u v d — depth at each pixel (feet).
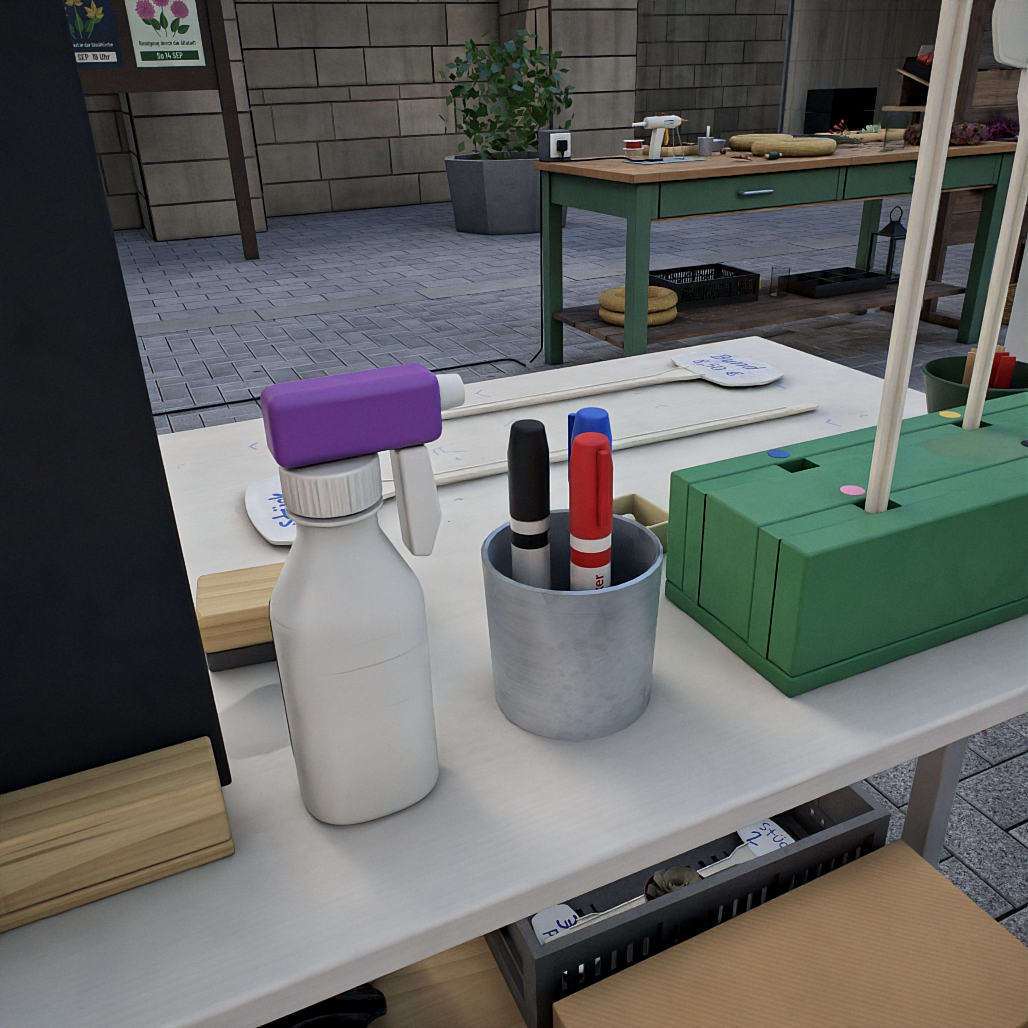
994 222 11.915
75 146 0.887
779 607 1.399
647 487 2.184
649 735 1.359
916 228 1.265
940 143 1.215
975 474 1.560
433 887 1.115
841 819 3.188
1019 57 1.472
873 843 3.017
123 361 0.981
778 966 2.561
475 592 1.759
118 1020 0.968
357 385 1.017
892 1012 2.425
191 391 11.804
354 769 1.165
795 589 1.354
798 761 1.297
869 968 2.546
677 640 1.586
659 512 1.911
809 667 1.416
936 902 2.740
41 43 0.844
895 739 1.337
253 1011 0.999
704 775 1.278
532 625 1.273
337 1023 2.677
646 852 1.184
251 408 11.096
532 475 1.279
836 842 2.923
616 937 2.645
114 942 1.057
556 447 2.443
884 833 3.020
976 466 1.583
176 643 1.135
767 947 2.618
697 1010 2.448
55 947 1.053
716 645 1.568
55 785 1.113
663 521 1.906
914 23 33.323
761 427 2.530
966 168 11.360
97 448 1.005
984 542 1.483
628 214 9.789
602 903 3.130
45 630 1.059
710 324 11.209
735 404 2.714
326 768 1.160
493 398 2.841
